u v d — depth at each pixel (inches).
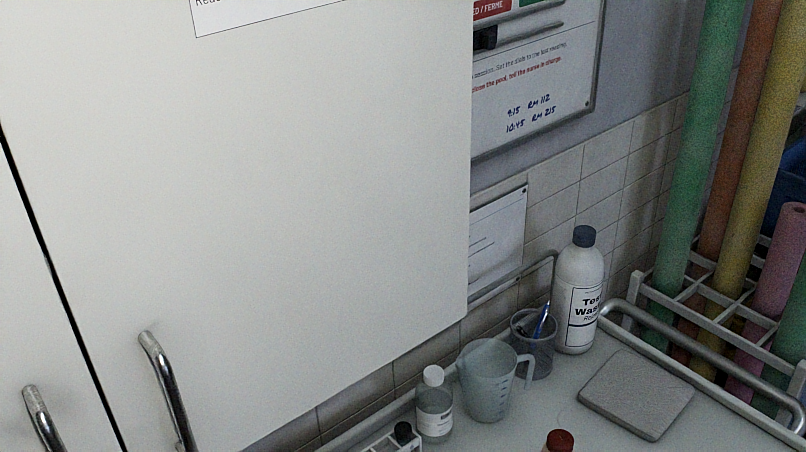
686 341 49.00
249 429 23.89
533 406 45.67
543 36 40.92
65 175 16.15
